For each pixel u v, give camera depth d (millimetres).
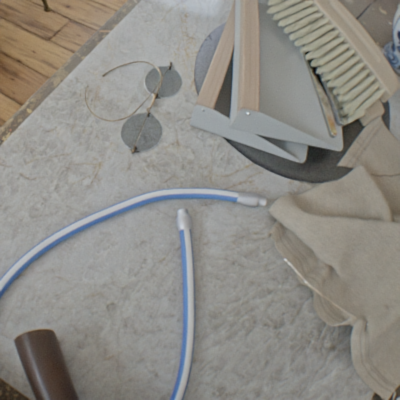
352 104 448
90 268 383
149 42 594
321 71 485
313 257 369
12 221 419
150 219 418
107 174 456
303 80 493
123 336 334
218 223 410
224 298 353
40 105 523
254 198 411
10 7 1864
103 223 417
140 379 303
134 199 422
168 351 321
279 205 397
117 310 353
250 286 359
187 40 595
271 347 311
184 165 460
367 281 323
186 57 573
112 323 344
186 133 489
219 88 478
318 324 319
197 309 348
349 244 345
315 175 437
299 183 434
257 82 437
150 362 314
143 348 325
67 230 400
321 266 355
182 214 406
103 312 352
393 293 284
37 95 535
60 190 444
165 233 406
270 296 349
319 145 431
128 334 335
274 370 293
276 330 323
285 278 360
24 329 339
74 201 434
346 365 278
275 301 344
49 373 275
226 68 498
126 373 308
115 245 399
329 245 350
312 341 307
